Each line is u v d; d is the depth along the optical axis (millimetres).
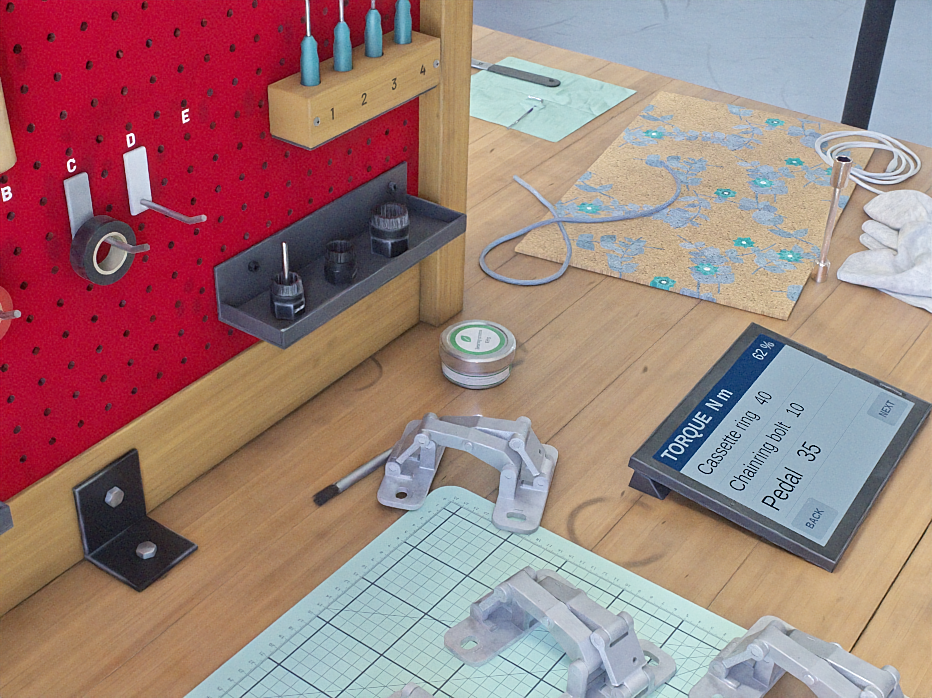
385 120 1110
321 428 1119
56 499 929
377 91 1014
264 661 893
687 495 1031
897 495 1066
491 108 1705
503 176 1540
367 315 1184
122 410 960
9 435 876
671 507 1045
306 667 889
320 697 868
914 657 917
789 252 1394
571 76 1804
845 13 4693
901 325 1286
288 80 977
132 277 921
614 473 1079
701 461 1054
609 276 1350
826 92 4065
